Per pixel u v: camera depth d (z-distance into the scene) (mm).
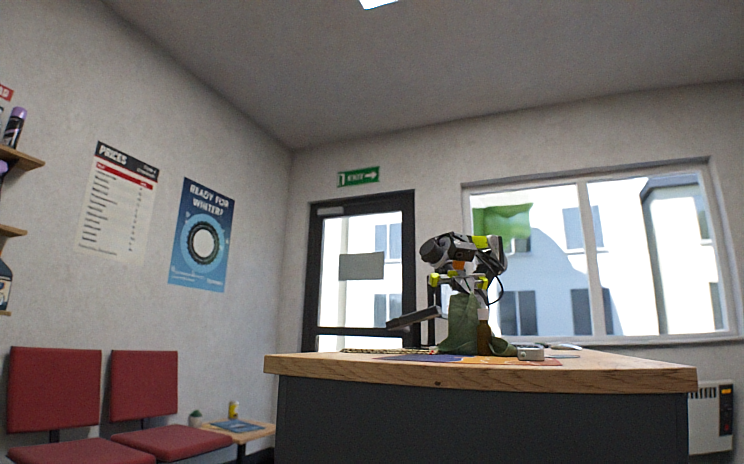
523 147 2866
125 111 2141
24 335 1558
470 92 2782
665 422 465
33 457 1284
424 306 2852
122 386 1886
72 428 1617
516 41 2260
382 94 2848
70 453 1411
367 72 2613
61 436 1636
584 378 514
